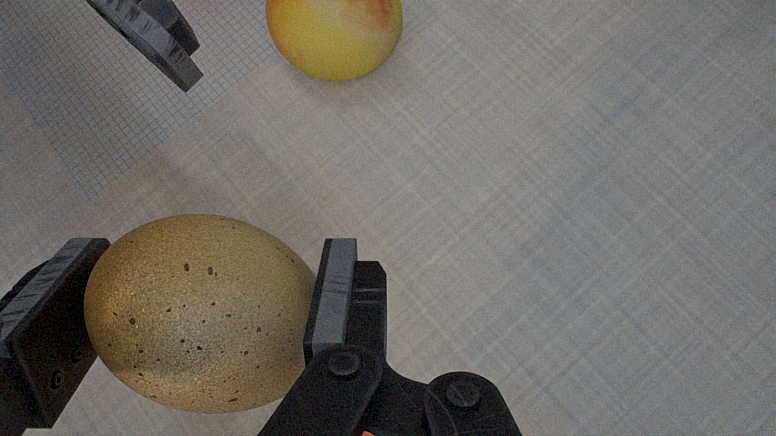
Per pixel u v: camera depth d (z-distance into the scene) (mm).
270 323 115
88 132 360
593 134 323
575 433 281
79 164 354
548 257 307
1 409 97
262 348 114
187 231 115
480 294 305
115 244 115
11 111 372
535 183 319
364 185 330
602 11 344
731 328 287
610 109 326
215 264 111
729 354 283
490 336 299
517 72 339
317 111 346
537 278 304
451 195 322
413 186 326
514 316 300
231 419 301
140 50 147
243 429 299
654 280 297
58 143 360
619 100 327
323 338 98
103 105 364
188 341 107
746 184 306
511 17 350
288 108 349
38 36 386
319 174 335
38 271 122
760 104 317
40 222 346
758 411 275
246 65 361
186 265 109
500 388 291
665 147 316
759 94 319
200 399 114
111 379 314
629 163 316
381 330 106
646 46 335
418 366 298
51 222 345
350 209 327
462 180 324
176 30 140
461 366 296
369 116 342
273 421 81
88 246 123
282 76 356
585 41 340
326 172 335
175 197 341
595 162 318
